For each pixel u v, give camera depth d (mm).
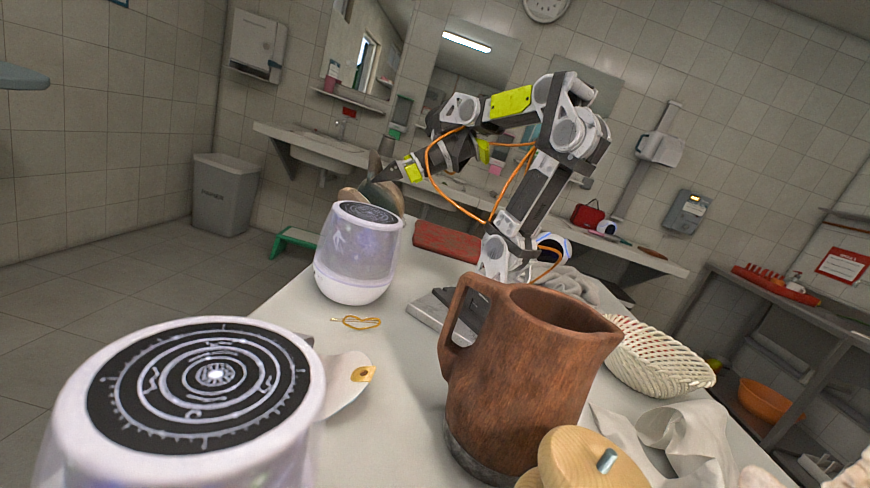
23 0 1327
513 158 2505
